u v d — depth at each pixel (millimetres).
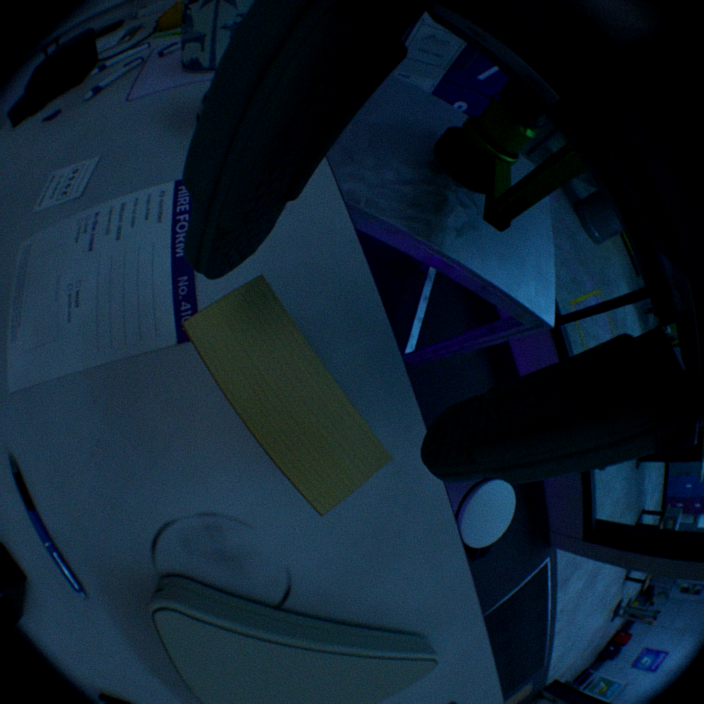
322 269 204
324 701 91
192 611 94
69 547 87
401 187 416
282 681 90
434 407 1256
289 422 107
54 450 105
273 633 108
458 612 187
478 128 386
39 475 92
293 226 203
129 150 157
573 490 1216
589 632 1567
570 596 1441
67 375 122
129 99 156
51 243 121
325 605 154
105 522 112
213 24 124
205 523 143
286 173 54
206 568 134
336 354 197
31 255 109
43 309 116
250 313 110
